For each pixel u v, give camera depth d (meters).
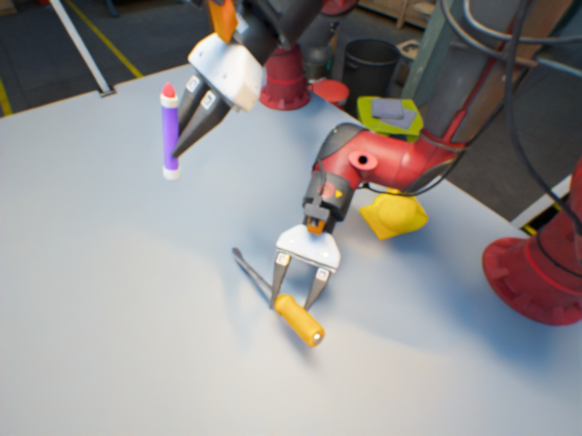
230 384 0.465
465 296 0.567
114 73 2.948
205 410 0.443
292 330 0.520
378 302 0.556
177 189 0.735
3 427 0.425
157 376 0.470
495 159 2.196
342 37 3.654
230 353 0.494
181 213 0.686
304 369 0.481
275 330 0.520
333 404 0.451
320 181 0.403
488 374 0.481
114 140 0.856
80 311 0.535
